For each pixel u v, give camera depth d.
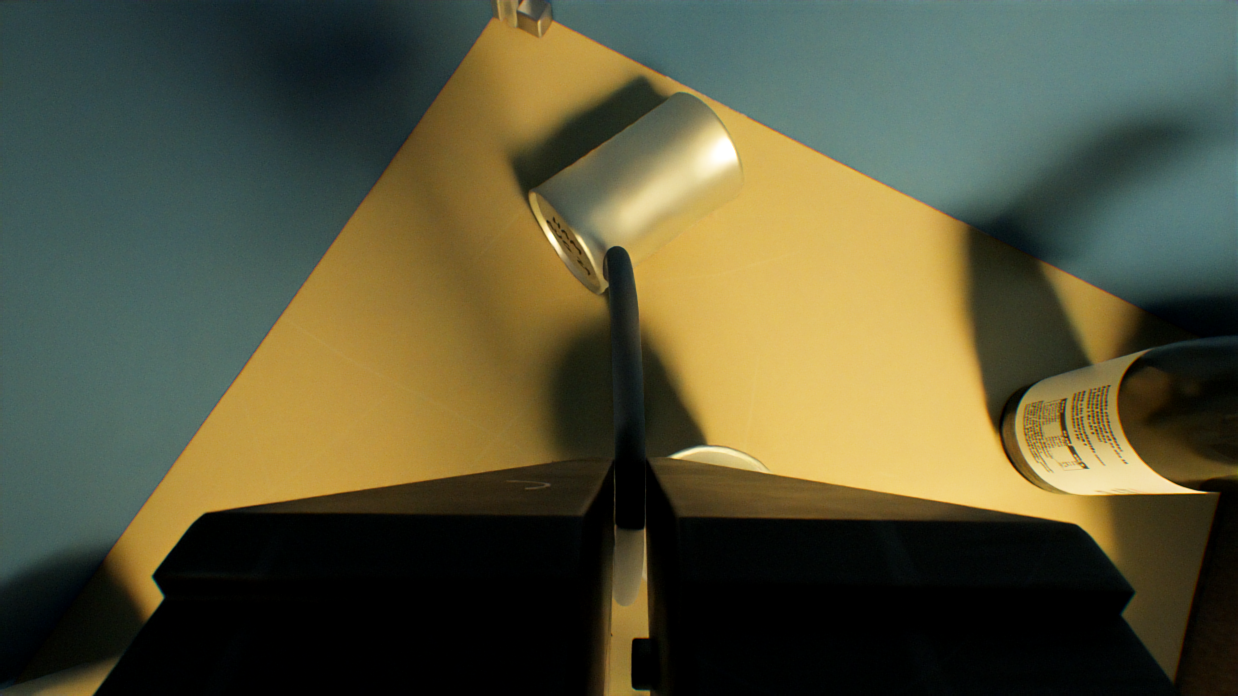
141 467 0.363
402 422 0.397
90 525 0.349
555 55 0.462
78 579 0.363
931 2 0.312
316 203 0.387
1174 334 0.424
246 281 0.365
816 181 0.444
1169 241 0.368
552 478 0.072
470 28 0.447
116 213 0.270
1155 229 0.365
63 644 0.364
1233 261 0.359
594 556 0.056
